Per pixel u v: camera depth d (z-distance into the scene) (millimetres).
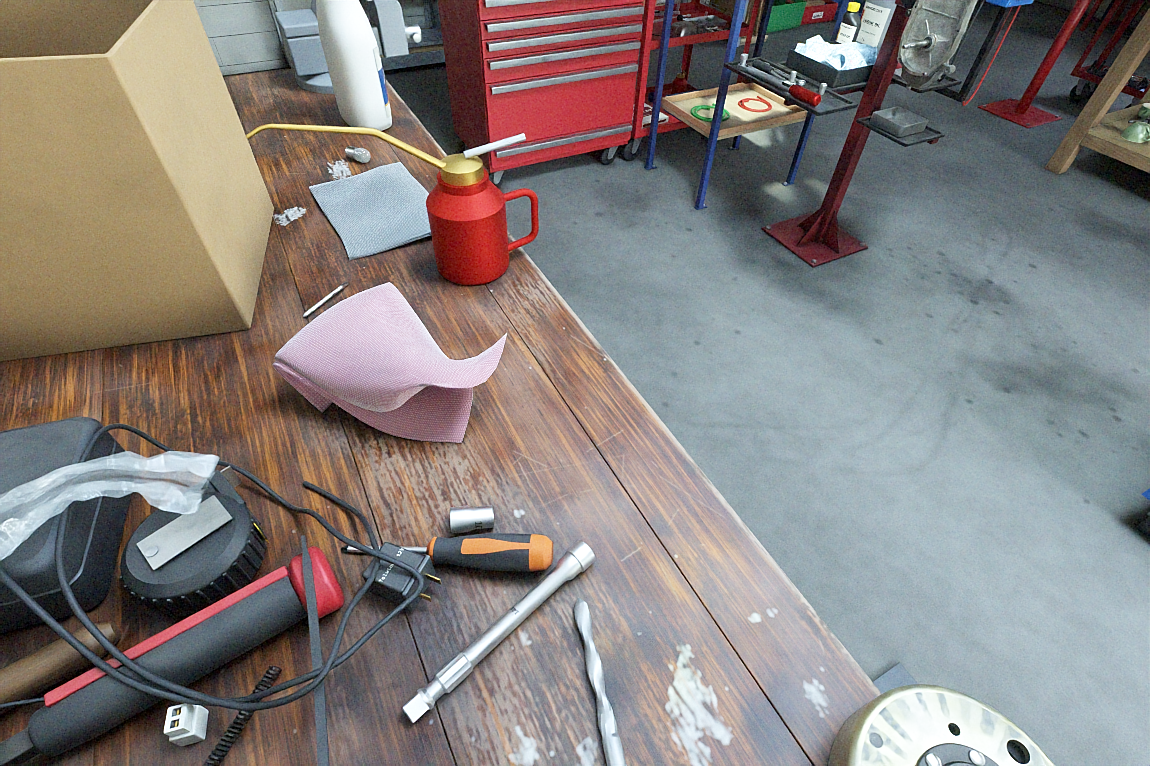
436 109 3073
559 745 313
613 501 419
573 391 491
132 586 330
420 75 3399
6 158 388
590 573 380
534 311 562
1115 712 1162
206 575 335
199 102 496
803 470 1544
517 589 371
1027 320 2015
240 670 333
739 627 360
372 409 437
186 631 316
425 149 789
